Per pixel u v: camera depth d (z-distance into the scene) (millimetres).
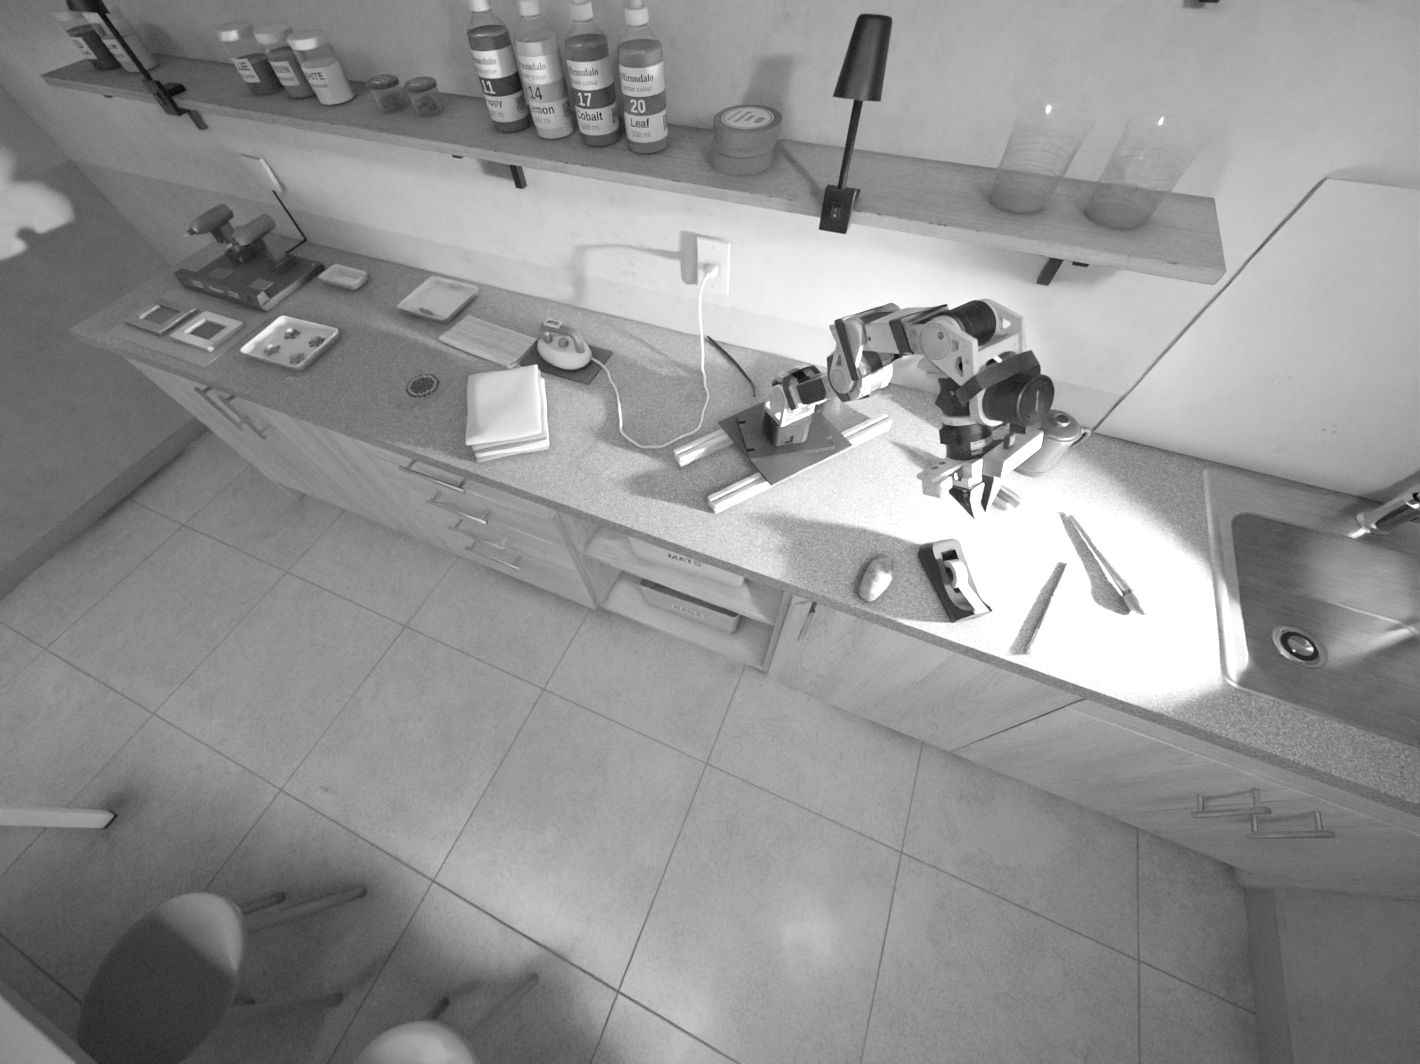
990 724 1202
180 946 1064
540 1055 1281
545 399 1204
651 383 1252
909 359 1160
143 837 1573
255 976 1385
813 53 805
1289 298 805
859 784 1573
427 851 1524
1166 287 865
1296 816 977
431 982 1364
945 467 662
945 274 987
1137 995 1296
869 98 626
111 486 2239
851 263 1041
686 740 1660
